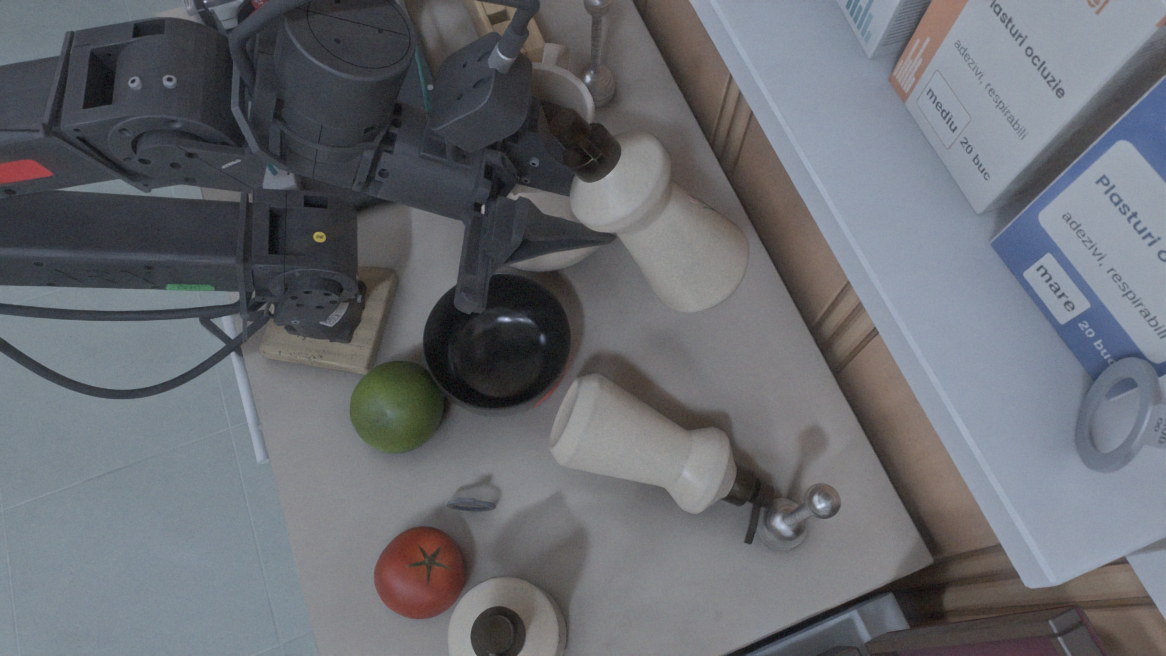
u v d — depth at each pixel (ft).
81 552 4.598
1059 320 0.918
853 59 1.077
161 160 1.309
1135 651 1.513
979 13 0.870
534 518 2.064
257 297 1.890
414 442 1.977
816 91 1.056
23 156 1.323
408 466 2.111
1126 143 0.747
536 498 2.084
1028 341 0.927
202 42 1.329
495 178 1.543
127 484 4.744
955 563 2.054
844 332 2.190
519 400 2.101
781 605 1.993
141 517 4.674
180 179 1.363
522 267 2.129
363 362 2.154
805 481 2.109
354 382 2.196
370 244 2.355
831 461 2.130
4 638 4.426
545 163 1.644
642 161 1.499
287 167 1.435
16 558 4.583
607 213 1.511
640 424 1.887
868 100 1.052
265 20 1.146
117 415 4.899
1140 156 0.739
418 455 2.122
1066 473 0.870
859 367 2.173
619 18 2.685
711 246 1.661
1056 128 0.825
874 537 2.058
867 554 2.042
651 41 2.650
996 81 0.881
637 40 2.651
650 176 1.490
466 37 2.647
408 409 1.934
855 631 2.035
